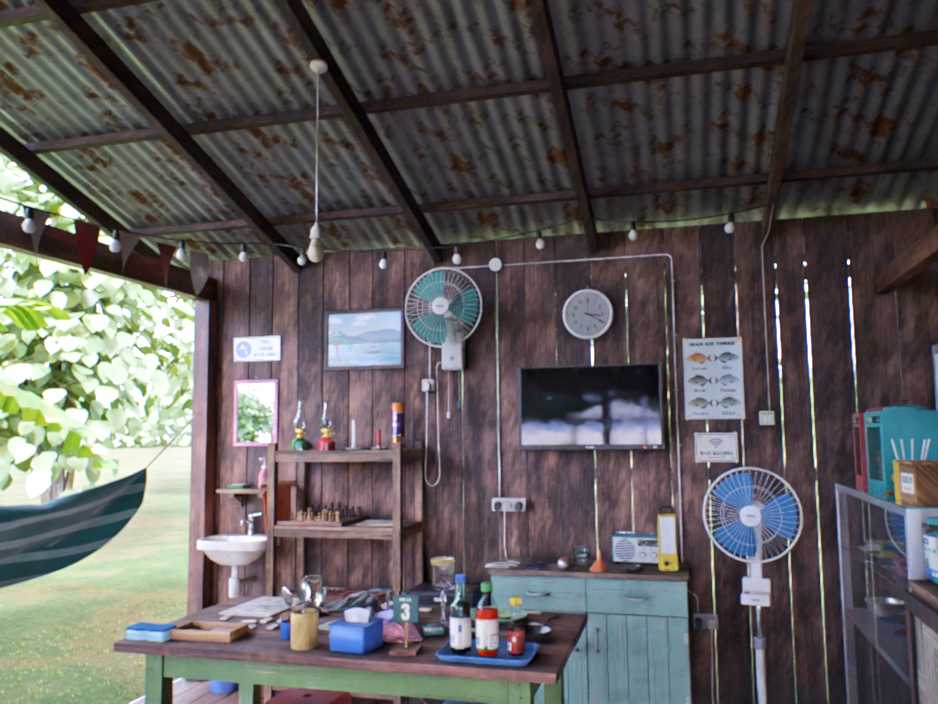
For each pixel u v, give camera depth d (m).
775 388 3.877
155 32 3.089
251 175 3.986
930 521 2.296
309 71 3.239
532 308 4.229
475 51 3.066
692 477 3.939
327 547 4.407
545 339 4.195
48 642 5.302
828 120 3.314
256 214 4.138
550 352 4.182
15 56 3.276
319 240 2.910
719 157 3.579
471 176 3.843
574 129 3.353
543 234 4.319
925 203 3.821
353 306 4.501
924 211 3.777
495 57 3.094
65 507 3.418
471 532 4.203
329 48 3.124
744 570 3.836
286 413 4.548
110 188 4.158
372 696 3.869
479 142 3.608
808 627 3.741
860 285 3.820
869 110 3.244
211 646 2.370
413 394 4.360
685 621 3.536
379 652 2.288
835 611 3.716
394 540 3.910
